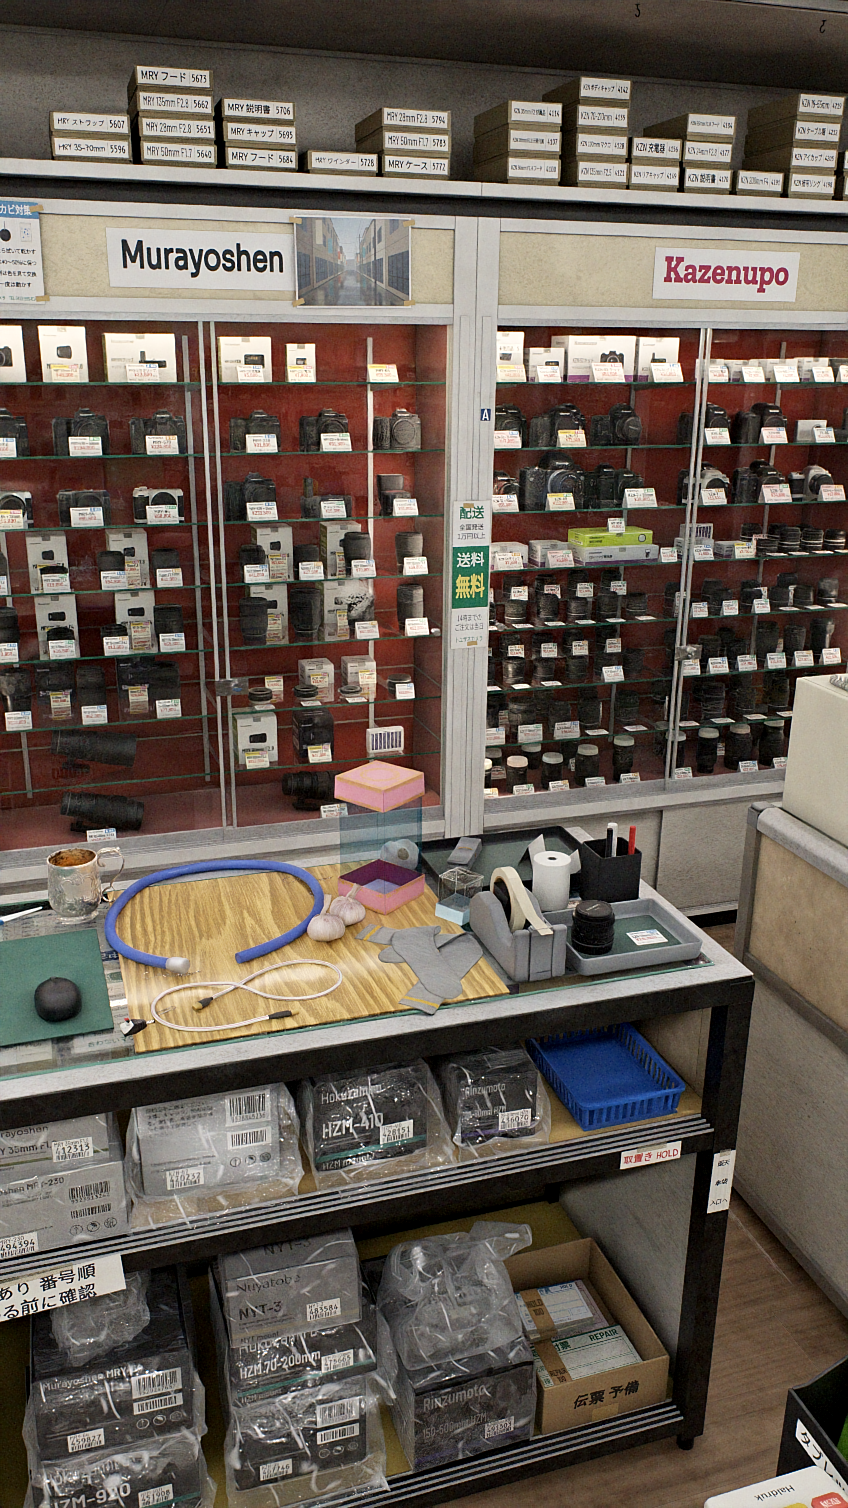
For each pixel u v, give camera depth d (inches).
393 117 110.17
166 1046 60.55
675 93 136.01
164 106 104.43
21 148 118.10
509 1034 64.49
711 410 135.74
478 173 122.00
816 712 88.32
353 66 124.91
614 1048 79.41
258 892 77.76
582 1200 94.03
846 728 85.18
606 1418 78.91
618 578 144.90
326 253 112.61
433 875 79.43
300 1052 60.80
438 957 69.30
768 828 92.30
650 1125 71.89
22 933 72.78
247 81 122.33
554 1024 65.21
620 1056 78.52
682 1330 77.91
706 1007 68.17
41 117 117.79
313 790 135.68
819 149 123.87
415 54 124.68
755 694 149.55
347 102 125.83
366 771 75.08
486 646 130.53
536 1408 77.92
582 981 88.13
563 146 118.98
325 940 70.79
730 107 138.45
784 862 91.51
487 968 68.43
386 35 117.21
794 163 123.48
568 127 117.48
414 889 76.58
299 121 124.99
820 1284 91.66
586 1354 82.58
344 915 72.31
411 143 111.23
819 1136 90.50
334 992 65.75
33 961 68.79
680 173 121.45
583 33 115.92
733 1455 80.07
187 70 103.97
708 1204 73.18
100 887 74.03
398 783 73.04
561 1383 76.65
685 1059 75.89
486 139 119.26
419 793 74.82
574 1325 85.02
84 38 116.80
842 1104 87.38
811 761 89.46
